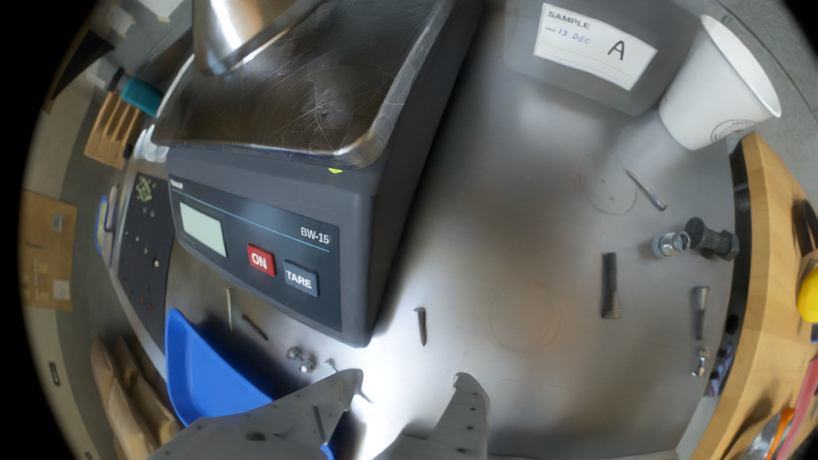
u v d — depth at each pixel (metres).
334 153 0.082
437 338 0.167
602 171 0.166
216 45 0.084
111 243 0.276
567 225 0.165
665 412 0.131
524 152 0.175
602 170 0.166
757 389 0.101
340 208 0.112
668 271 0.149
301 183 0.112
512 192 0.173
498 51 0.190
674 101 0.134
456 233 0.174
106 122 0.196
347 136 0.082
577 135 0.172
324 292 0.135
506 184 0.174
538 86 0.181
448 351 0.164
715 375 0.562
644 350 0.144
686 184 0.153
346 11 0.096
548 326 0.158
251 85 0.097
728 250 0.123
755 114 0.063
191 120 0.105
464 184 0.178
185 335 0.190
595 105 0.173
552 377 0.153
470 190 0.177
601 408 0.143
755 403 0.097
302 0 0.091
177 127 0.109
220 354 0.157
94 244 0.654
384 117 0.085
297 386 0.174
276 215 0.124
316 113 0.086
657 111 0.164
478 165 0.178
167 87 0.322
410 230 0.178
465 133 0.183
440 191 0.179
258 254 0.138
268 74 0.096
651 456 0.119
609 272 0.151
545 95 0.179
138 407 0.590
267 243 0.135
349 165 0.090
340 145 0.082
